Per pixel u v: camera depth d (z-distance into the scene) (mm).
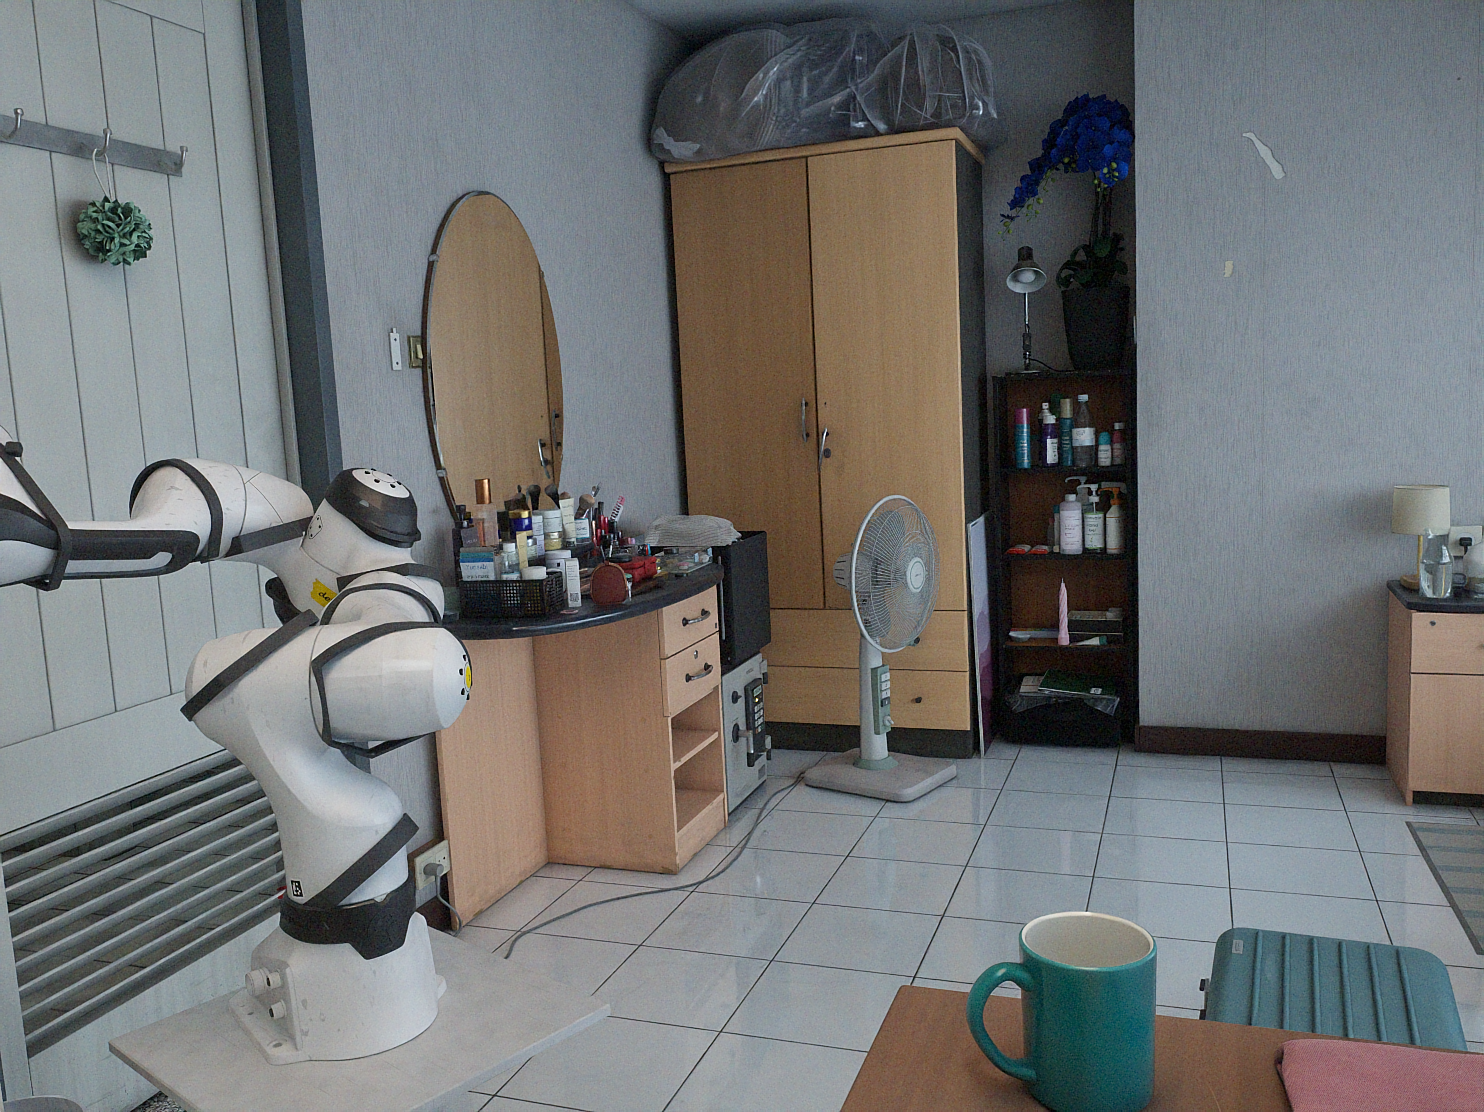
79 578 1218
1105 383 4060
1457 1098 704
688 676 3105
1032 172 3853
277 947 1166
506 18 3083
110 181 2070
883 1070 783
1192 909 2718
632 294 3772
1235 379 3646
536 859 3126
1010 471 3992
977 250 4015
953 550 3803
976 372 3994
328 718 1101
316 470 2450
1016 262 4122
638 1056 2221
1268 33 3492
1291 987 1907
